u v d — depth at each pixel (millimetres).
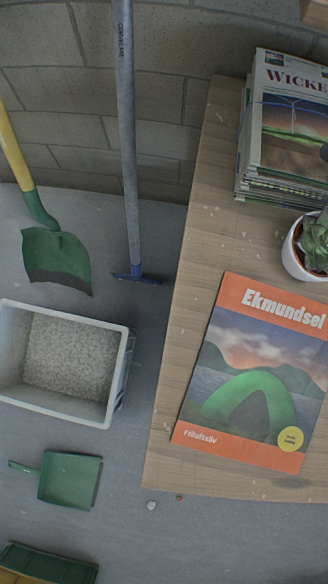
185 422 558
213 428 558
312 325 574
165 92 751
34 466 1370
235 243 598
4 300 1113
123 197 1477
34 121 940
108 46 611
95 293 1440
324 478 563
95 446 1384
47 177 1374
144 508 1361
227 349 569
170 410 572
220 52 591
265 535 1353
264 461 551
